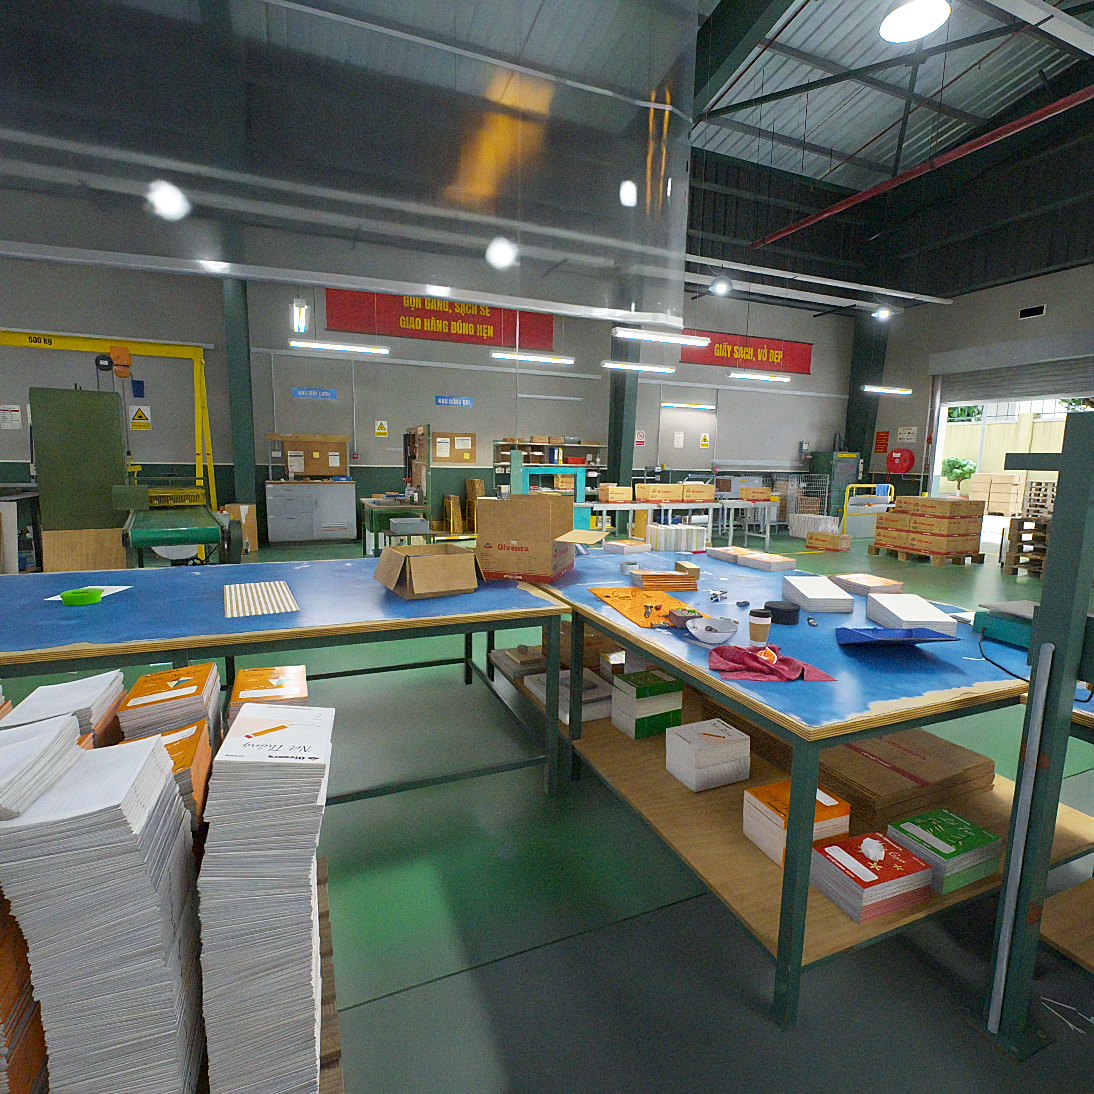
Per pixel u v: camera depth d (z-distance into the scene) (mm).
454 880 1866
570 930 1676
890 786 1927
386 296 9041
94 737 1317
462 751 2685
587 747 2370
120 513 4922
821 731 1251
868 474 12831
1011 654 1767
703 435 11622
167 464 8258
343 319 8855
